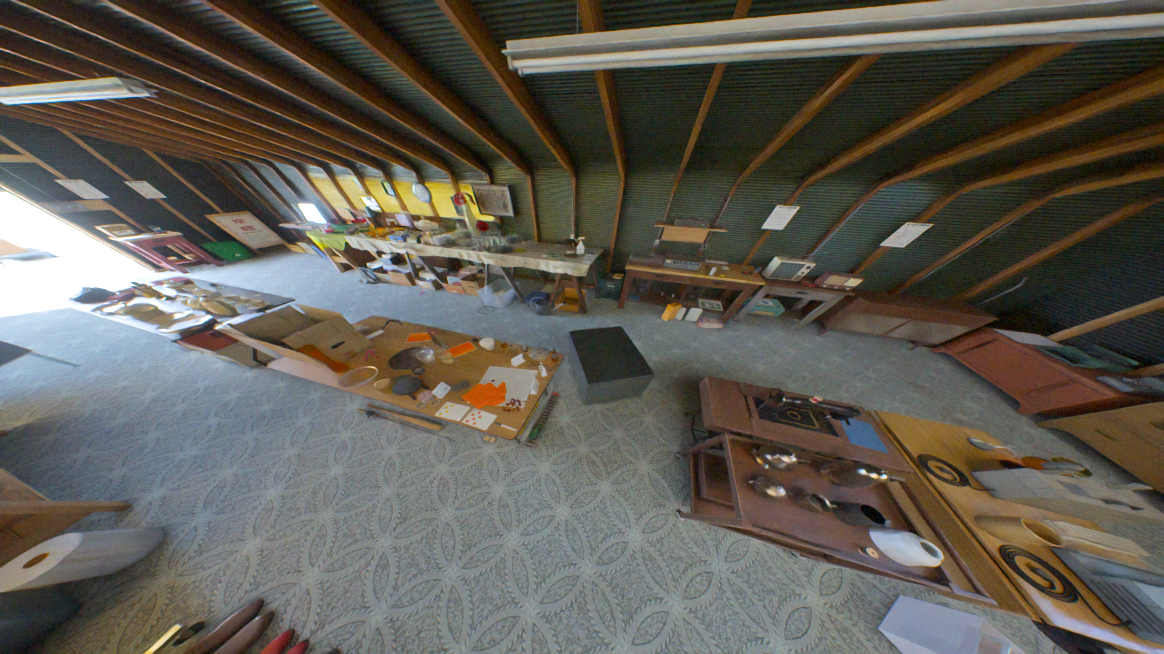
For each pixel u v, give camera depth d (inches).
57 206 126.10
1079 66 39.06
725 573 46.74
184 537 49.14
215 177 169.70
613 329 87.53
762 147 73.23
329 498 55.43
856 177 82.61
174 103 83.25
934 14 25.69
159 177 151.19
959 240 89.67
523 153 97.78
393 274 145.24
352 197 153.72
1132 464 61.88
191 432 67.80
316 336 51.52
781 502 36.34
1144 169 59.59
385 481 58.67
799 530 33.54
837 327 108.29
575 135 78.87
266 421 71.22
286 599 42.58
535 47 35.52
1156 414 61.01
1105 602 27.73
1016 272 90.23
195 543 48.42
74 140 126.54
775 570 47.27
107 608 41.23
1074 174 68.05
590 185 109.30
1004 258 90.23
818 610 43.14
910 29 28.06
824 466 40.98
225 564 46.04
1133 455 62.10
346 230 138.51
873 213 90.26
